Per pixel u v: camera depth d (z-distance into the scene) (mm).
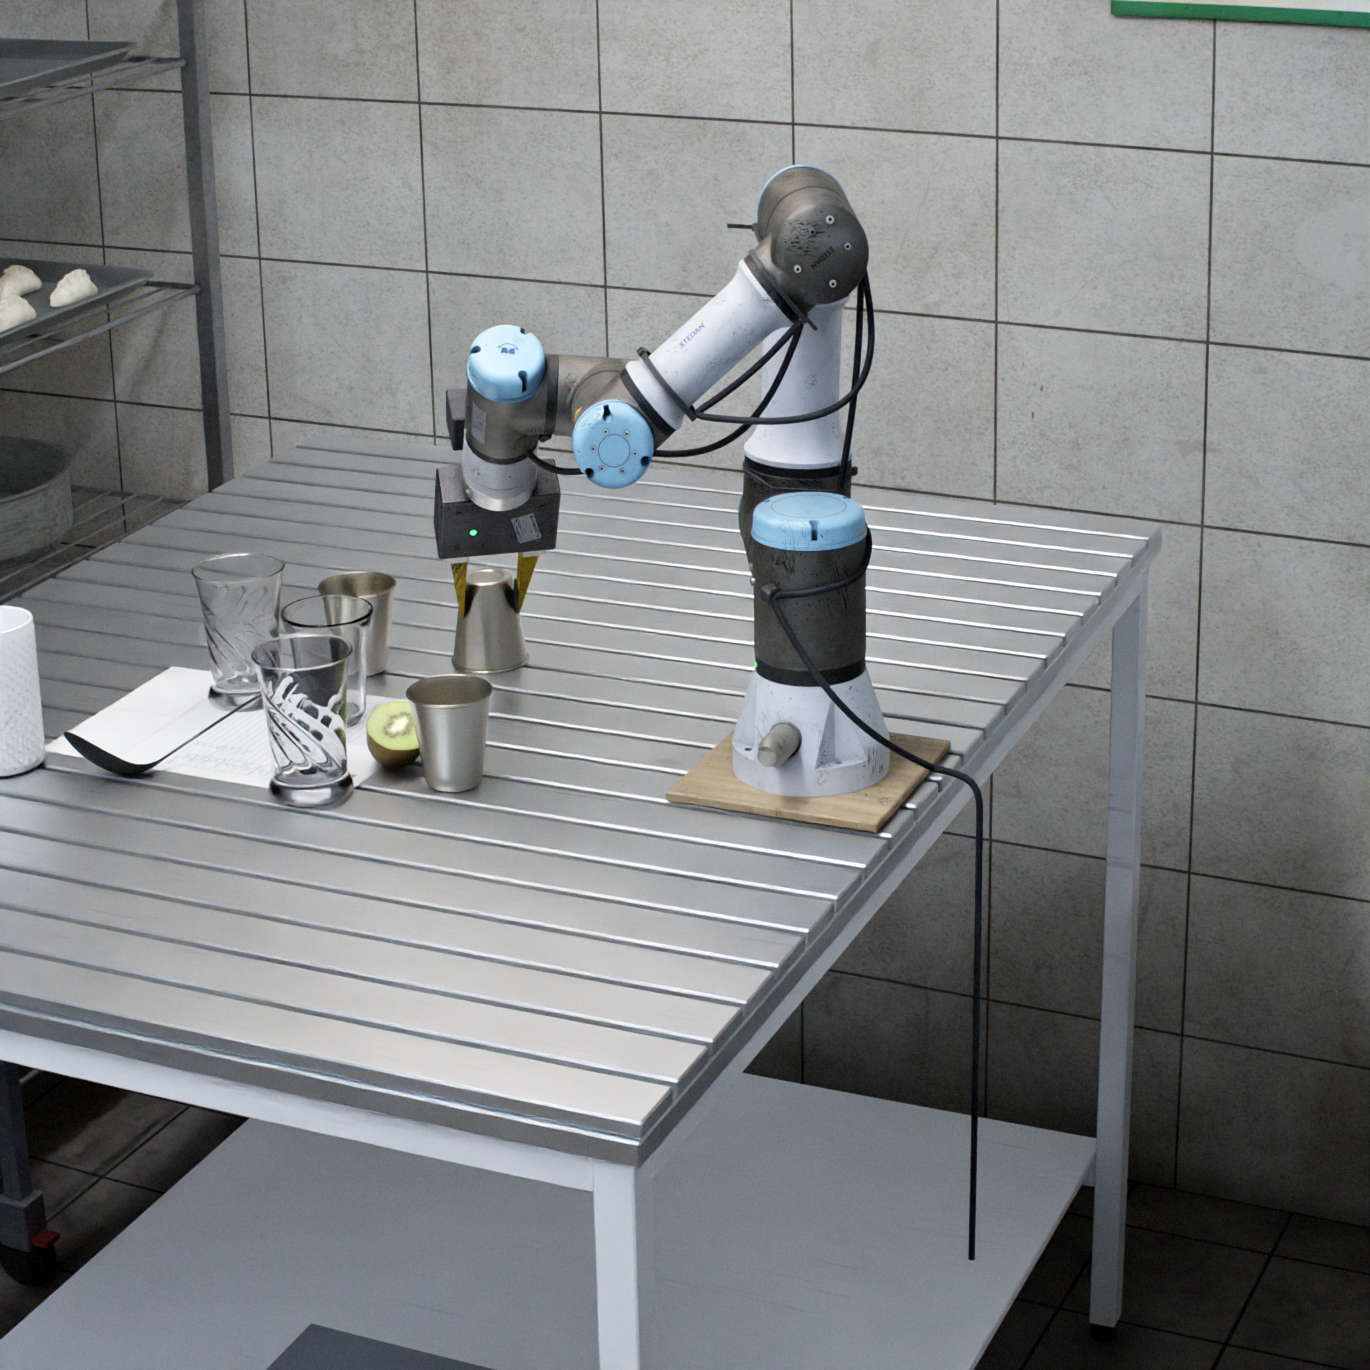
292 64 3608
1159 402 3242
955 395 3349
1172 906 3421
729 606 2751
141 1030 2001
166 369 3835
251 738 2474
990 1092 3608
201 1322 2897
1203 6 3077
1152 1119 3518
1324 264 3109
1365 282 3095
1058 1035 3541
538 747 2439
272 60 3619
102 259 3828
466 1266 2986
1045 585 2783
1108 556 2858
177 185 3739
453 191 3561
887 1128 3228
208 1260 3006
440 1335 2868
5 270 3450
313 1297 2937
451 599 2792
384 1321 2893
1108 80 3155
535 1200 3106
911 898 3575
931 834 2377
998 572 2822
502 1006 2013
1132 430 3266
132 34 3700
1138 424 3261
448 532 2485
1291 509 3210
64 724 2516
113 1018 2008
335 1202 3111
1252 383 3187
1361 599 3205
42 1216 3383
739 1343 2842
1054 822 3457
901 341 3359
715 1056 1956
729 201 3402
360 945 2097
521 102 3483
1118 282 3221
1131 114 3155
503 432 2379
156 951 2096
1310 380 3156
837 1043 3686
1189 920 3417
